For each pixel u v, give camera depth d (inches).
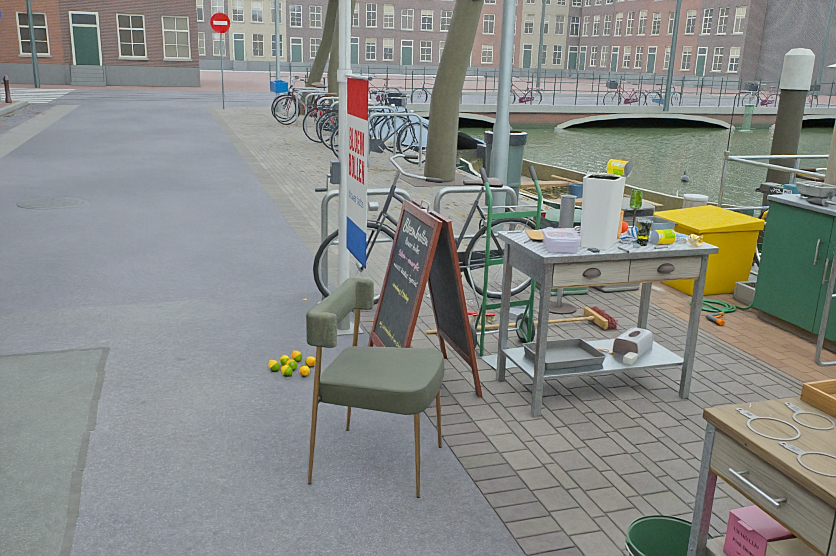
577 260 144.88
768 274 211.21
